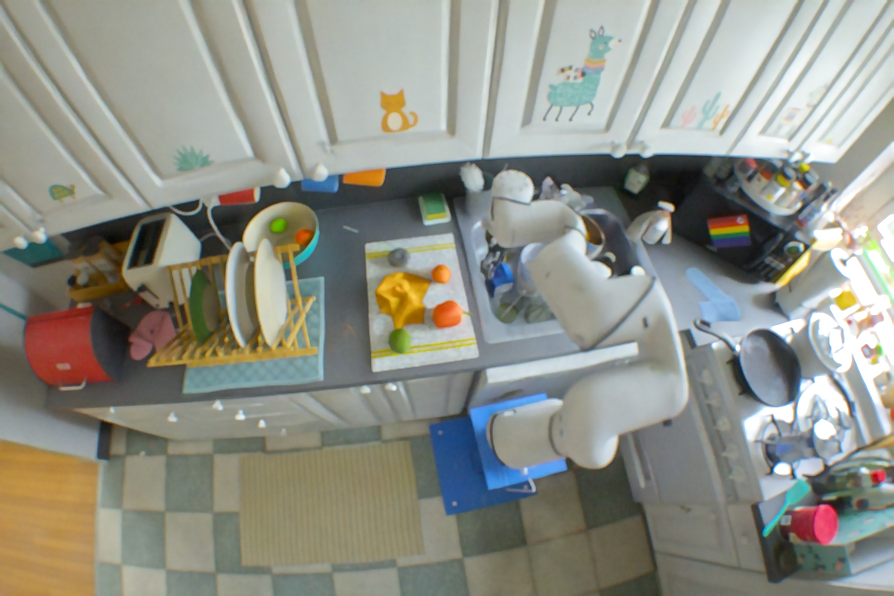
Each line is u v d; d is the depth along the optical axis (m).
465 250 1.178
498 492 1.630
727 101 0.663
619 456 1.708
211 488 1.599
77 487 1.514
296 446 1.728
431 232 1.216
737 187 0.977
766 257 1.049
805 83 0.605
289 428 1.532
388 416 1.534
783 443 0.801
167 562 1.395
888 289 1.042
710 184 1.012
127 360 0.982
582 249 0.557
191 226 1.194
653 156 1.236
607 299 0.422
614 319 0.417
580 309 0.429
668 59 0.578
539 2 0.478
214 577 1.388
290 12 0.442
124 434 1.692
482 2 0.473
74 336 0.848
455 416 1.818
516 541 1.529
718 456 0.984
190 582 1.362
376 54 0.528
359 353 1.016
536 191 1.307
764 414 0.901
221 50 0.463
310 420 1.424
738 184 0.967
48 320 0.892
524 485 1.642
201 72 0.484
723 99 0.658
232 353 0.789
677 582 1.188
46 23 0.323
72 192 0.597
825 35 0.493
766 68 0.579
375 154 0.713
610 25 0.515
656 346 0.438
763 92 0.636
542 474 0.904
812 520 0.642
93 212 0.662
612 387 0.411
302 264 1.154
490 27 0.512
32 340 0.832
